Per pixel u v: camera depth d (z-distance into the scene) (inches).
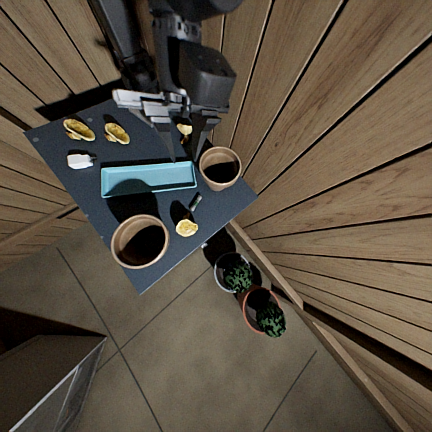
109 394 42.12
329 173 12.47
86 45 22.79
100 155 17.50
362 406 47.57
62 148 17.24
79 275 47.99
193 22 6.16
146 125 19.19
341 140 10.51
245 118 15.90
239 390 45.02
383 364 22.43
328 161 11.96
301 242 21.85
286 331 50.02
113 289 47.88
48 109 25.34
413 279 12.90
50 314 45.03
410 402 26.99
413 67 7.13
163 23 6.11
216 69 5.34
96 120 18.59
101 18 12.04
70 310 45.63
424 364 18.49
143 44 23.64
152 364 44.35
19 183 29.10
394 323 17.82
